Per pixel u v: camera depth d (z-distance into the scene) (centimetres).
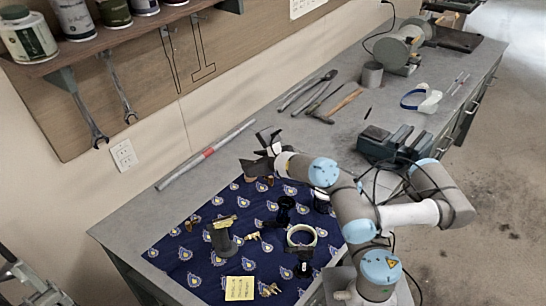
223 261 117.5
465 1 203.3
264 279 112.8
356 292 97.8
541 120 300.4
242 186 140.8
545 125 295.7
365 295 94.3
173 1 101.5
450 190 82.9
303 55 186.9
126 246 122.2
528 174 256.9
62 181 112.0
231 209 132.7
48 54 80.4
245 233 125.1
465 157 270.2
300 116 172.4
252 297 108.5
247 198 136.4
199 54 129.4
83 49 84.4
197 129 149.2
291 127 166.5
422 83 185.0
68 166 111.4
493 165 263.8
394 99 181.2
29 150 100.2
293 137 161.4
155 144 135.0
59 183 111.6
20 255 111.9
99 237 124.9
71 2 81.5
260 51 155.0
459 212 79.0
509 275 202.0
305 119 170.6
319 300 121.3
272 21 152.5
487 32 418.0
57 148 103.7
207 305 107.2
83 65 99.1
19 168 100.2
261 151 100.2
